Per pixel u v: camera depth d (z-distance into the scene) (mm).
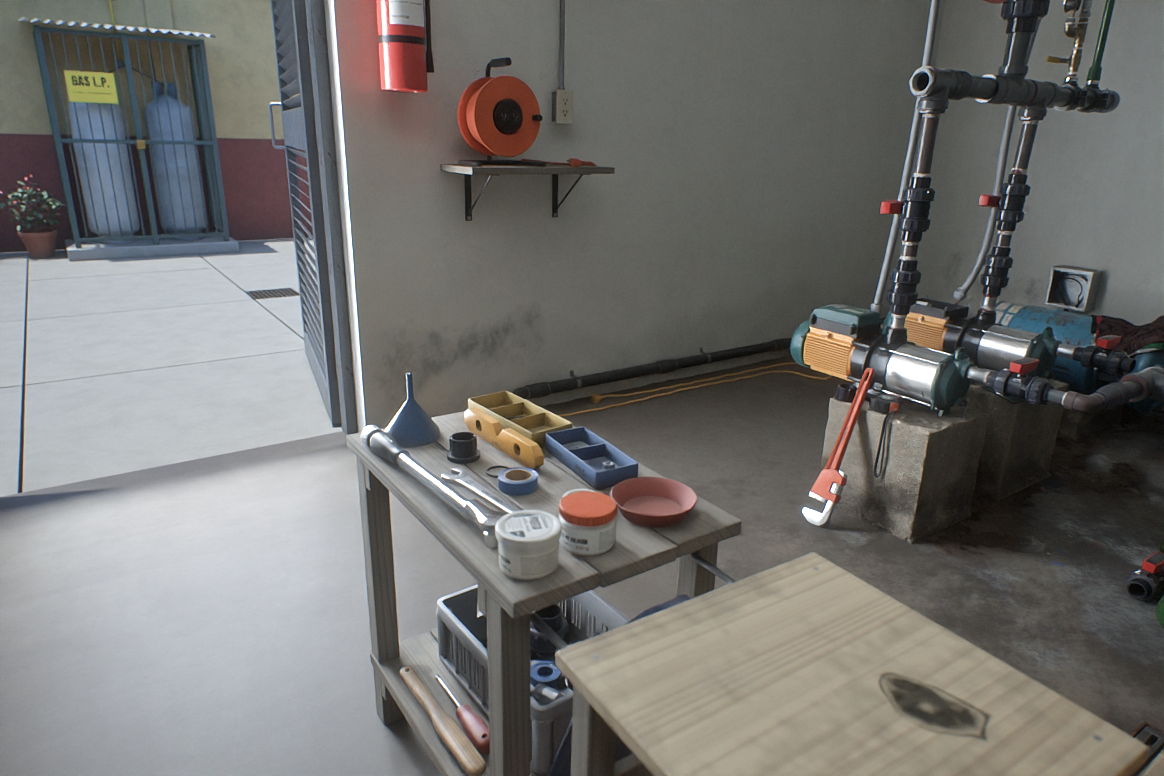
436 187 2567
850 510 2249
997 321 3142
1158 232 3254
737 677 728
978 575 1954
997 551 2073
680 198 3196
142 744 1348
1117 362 2173
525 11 2575
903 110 3883
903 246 2133
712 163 3243
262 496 2267
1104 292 3461
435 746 1180
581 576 888
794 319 3848
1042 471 2527
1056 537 2157
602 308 3120
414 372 2712
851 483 2241
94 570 1868
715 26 3051
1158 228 3252
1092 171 3421
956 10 3796
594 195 2943
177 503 2211
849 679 730
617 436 2797
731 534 1025
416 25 2228
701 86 3094
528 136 2505
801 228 3686
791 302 3797
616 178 2980
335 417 2802
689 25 2977
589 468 1111
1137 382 1943
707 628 800
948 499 2175
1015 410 2289
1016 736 665
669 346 3398
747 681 723
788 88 3377
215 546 1990
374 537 1283
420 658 1377
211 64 6795
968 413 2155
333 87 2352
